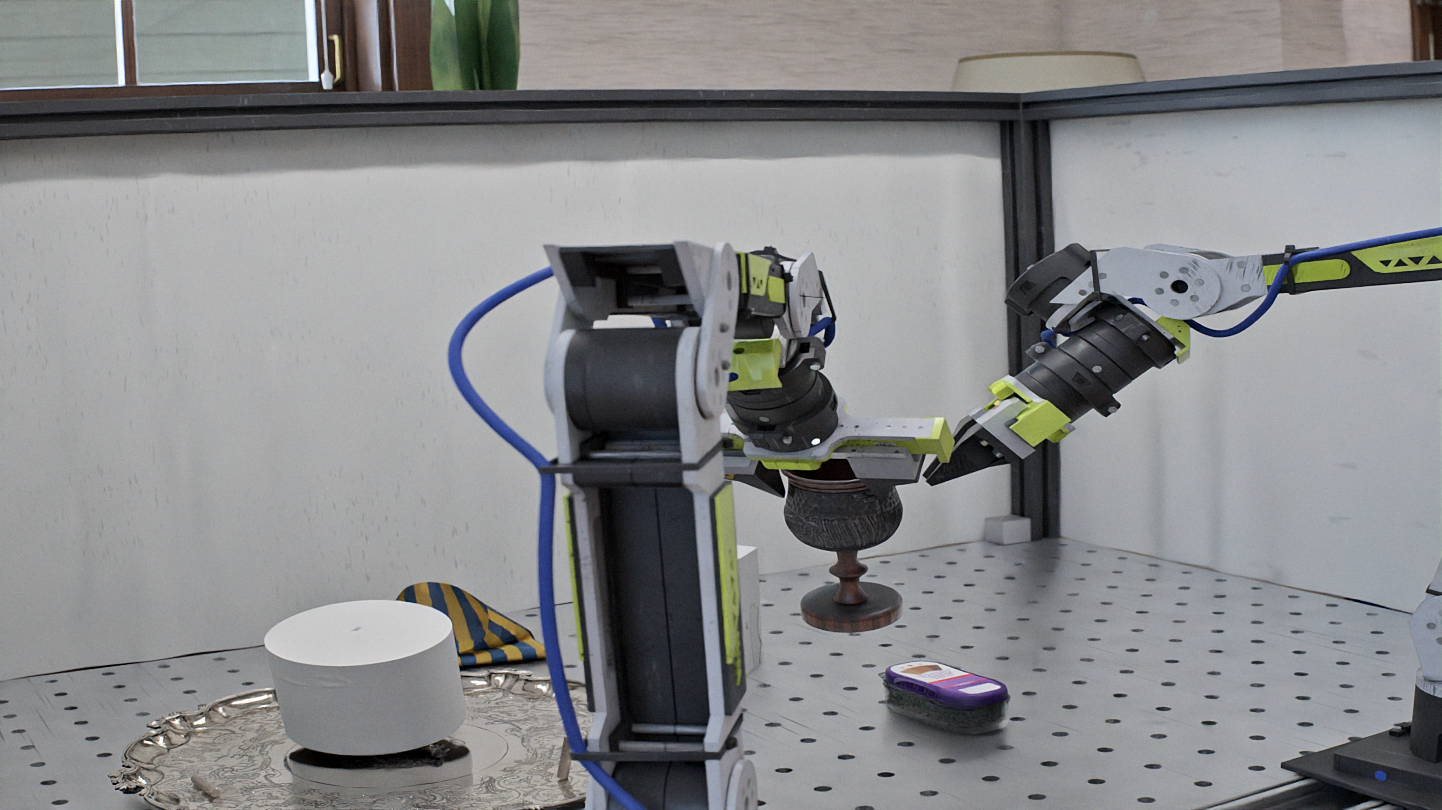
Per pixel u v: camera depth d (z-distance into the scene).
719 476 0.770
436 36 1.928
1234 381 1.749
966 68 2.325
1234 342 1.741
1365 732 1.239
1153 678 1.417
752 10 2.379
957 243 1.940
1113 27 2.552
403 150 1.616
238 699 1.351
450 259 1.656
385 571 1.678
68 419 1.502
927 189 1.913
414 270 1.641
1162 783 1.157
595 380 0.723
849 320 1.888
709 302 0.740
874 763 1.231
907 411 1.943
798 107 1.773
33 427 1.490
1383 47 3.998
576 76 2.266
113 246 1.498
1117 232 1.868
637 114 1.677
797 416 1.046
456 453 1.688
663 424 0.733
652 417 0.728
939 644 1.559
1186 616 1.620
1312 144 1.611
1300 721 1.277
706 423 0.744
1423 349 1.535
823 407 1.051
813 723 1.334
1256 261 1.082
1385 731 1.140
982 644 1.552
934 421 1.067
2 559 1.489
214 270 1.549
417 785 1.159
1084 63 2.245
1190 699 1.351
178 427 1.554
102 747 1.301
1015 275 1.962
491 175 1.665
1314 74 1.533
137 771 1.167
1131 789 1.148
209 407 1.563
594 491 0.771
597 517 0.782
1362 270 1.042
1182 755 1.214
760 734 1.310
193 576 1.584
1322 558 1.684
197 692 1.459
